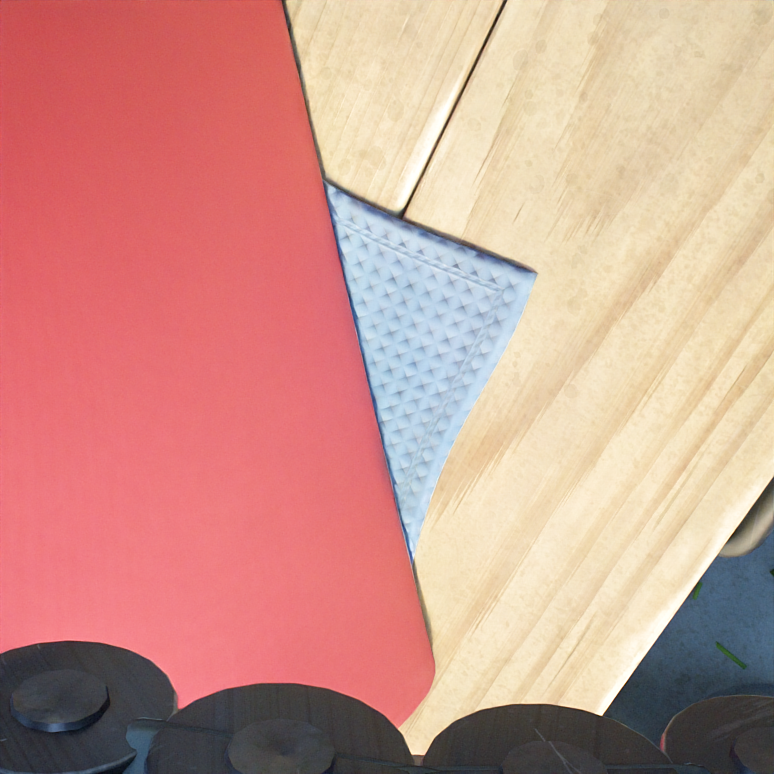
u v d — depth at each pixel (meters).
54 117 0.361
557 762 0.095
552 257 0.446
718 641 1.482
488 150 0.445
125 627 0.369
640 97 0.417
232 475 0.413
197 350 0.403
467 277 0.460
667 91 0.413
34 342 0.349
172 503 0.389
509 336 0.459
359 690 0.463
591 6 0.416
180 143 0.403
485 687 0.509
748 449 0.435
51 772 0.093
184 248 0.401
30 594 0.342
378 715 0.099
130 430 0.376
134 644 0.372
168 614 0.384
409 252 0.467
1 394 0.338
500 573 0.491
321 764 0.093
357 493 0.470
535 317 0.455
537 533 0.479
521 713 0.101
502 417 0.472
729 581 1.455
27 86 0.354
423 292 0.469
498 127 0.441
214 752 0.094
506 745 0.097
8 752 0.094
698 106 0.410
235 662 0.408
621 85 0.419
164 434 0.388
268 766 0.093
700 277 0.426
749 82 0.401
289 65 0.453
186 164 0.405
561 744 0.097
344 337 0.470
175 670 0.385
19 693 0.099
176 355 0.395
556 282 0.448
